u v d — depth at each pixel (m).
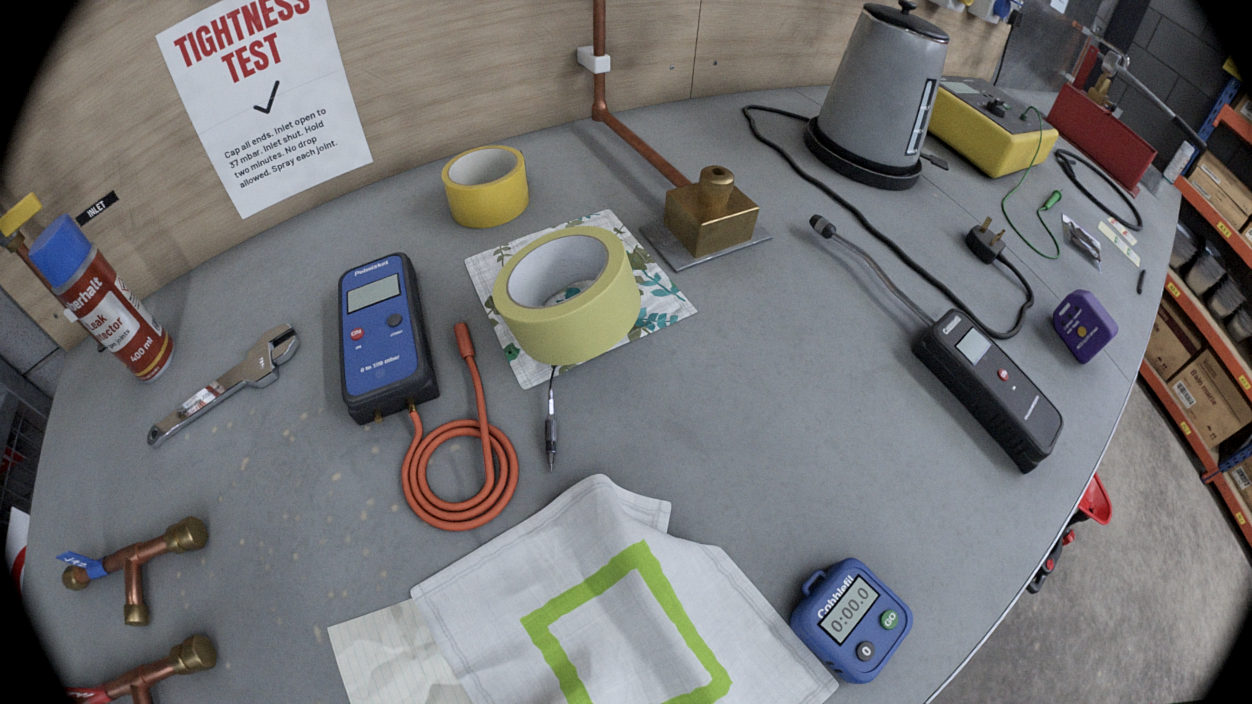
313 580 0.247
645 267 0.425
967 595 0.254
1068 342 0.395
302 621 0.228
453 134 0.524
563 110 0.579
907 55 0.412
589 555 0.267
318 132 0.420
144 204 0.326
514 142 0.563
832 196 0.516
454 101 0.491
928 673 0.224
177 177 0.338
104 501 0.240
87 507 0.230
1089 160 0.822
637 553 0.248
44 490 0.223
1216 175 0.838
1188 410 1.215
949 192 0.563
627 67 0.570
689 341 0.379
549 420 0.321
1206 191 0.910
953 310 0.371
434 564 0.265
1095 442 0.325
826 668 0.233
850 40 0.467
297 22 0.315
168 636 0.193
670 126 0.599
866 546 0.281
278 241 0.448
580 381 0.352
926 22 0.404
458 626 0.242
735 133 0.598
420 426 0.314
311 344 0.362
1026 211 0.568
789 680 0.229
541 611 0.252
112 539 0.222
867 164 0.530
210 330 0.367
